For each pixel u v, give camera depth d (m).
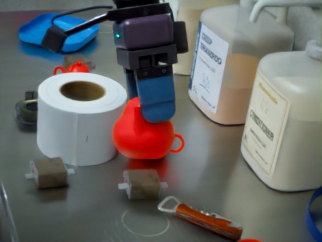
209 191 1.035
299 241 0.943
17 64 1.376
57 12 1.702
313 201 1.045
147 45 0.650
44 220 0.913
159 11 0.664
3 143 1.083
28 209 0.931
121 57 0.700
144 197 0.990
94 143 1.038
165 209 0.962
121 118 0.700
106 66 1.424
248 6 1.195
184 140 1.173
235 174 1.091
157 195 0.994
